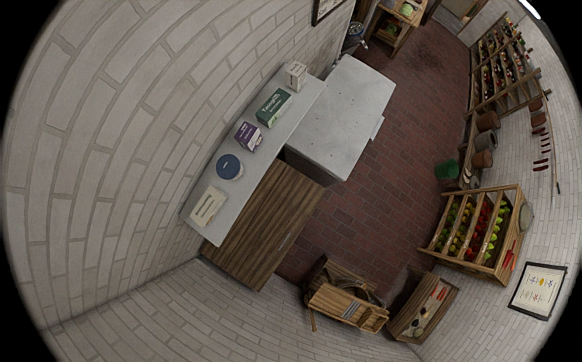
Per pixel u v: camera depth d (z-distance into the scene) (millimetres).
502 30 1151
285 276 2140
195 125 596
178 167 634
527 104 1053
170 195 670
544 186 705
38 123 78
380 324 1311
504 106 1578
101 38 132
